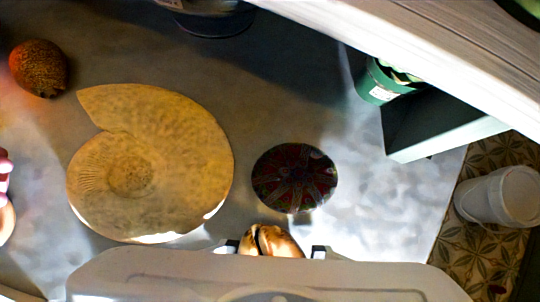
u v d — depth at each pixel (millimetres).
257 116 264
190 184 198
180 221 199
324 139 268
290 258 169
